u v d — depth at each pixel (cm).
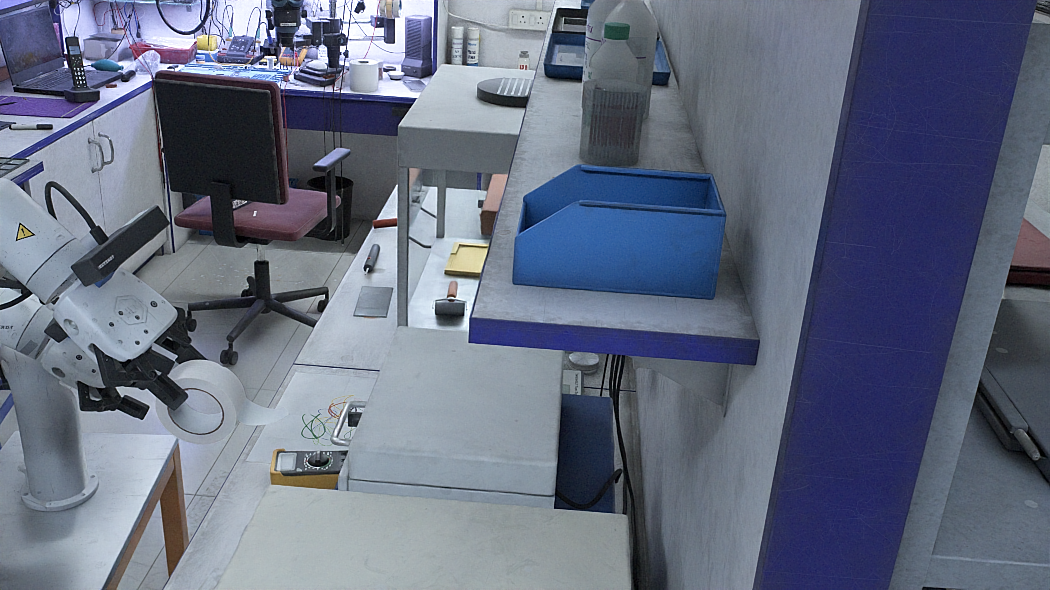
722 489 87.9
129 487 178.8
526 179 108.9
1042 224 136.6
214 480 291.6
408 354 128.5
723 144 103.1
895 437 63.2
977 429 85.9
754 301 80.0
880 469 64.2
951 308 59.4
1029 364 92.5
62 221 343.8
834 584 68.0
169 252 438.6
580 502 118.8
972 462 81.2
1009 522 74.0
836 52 60.1
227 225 334.9
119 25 459.9
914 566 70.1
